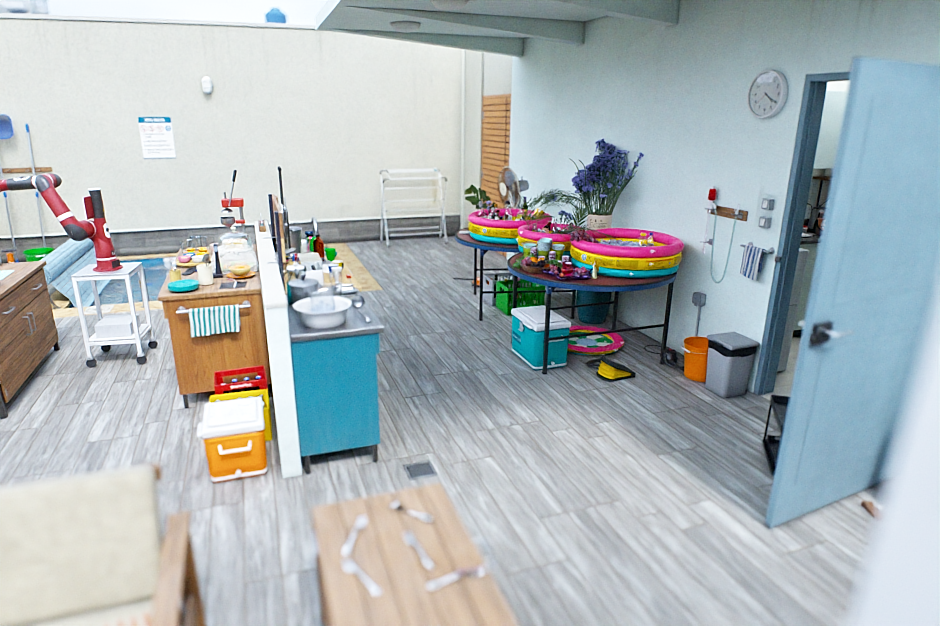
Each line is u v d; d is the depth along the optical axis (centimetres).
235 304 388.7
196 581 202.9
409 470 331.1
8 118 731.3
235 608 235.3
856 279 254.4
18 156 750.0
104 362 470.5
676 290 494.9
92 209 439.3
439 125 916.5
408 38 667.7
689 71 454.3
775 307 403.4
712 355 421.8
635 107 521.9
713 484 318.6
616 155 540.2
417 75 883.8
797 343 521.5
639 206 531.0
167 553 181.1
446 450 350.4
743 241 421.0
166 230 836.1
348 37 837.5
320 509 215.8
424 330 547.4
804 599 240.9
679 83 466.2
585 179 522.4
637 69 513.7
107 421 379.2
